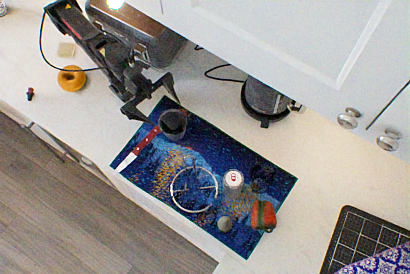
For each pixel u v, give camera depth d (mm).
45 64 1519
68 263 2172
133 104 1130
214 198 1328
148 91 1156
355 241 1281
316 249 1278
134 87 1158
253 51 881
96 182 2311
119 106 1456
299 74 850
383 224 1296
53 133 1429
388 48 653
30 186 2314
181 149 1396
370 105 798
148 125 1428
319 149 1384
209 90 1468
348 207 1315
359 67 727
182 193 1340
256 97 1319
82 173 2330
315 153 1380
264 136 1404
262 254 1277
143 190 1352
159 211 1808
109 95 1472
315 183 1346
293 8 717
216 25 884
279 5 731
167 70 1477
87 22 1250
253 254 1278
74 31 1260
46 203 2280
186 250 2175
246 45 878
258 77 967
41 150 2383
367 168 1359
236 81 1469
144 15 1353
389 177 1347
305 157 1376
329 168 1362
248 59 919
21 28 1572
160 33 1330
